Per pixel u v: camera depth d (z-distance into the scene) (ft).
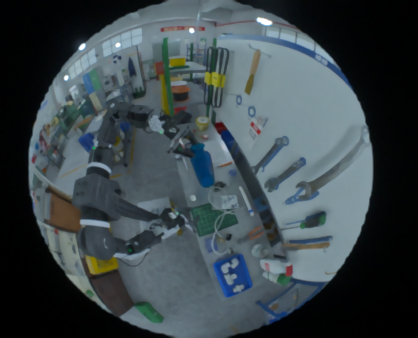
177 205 4.530
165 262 3.237
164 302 2.069
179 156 2.477
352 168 0.282
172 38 8.737
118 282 1.891
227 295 1.048
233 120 2.045
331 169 0.412
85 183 0.667
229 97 1.888
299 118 0.768
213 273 1.380
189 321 1.355
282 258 1.774
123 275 2.519
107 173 0.986
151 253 3.373
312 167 0.757
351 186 0.290
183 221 1.479
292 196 1.077
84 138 2.591
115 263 2.410
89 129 3.194
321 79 0.311
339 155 0.422
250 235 1.724
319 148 0.636
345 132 0.304
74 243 1.272
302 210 0.915
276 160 1.274
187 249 3.608
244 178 3.564
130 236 3.620
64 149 6.030
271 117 1.145
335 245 0.307
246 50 0.908
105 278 1.474
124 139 5.635
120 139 5.122
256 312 1.415
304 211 0.883
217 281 1.285
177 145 1.290
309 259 0.623
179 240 3.782
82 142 2.645
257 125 1.281
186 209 1.783
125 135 5.815
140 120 1.189
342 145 0.370
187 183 2.273
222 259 1.529
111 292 1.123
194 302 2.219
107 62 5.069
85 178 0.691
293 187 1.052
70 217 1.530
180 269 3.130
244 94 1.460
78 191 0.616
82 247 0.415
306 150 0.797
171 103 3.177
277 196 1.356
